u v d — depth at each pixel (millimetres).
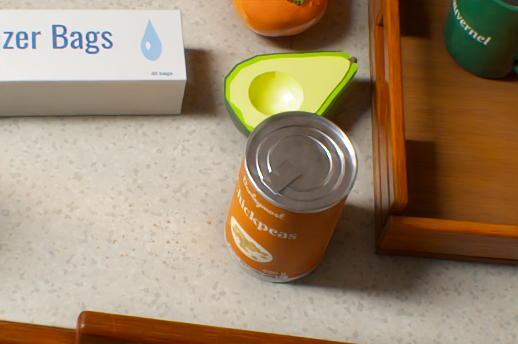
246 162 871
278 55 1007
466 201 995
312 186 873
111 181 975
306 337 900
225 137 1006
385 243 957
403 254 971
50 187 967
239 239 930
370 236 980
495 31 996
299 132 892
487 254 967
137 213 965
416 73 1047
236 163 996
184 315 931
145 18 991
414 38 1063
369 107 1035
